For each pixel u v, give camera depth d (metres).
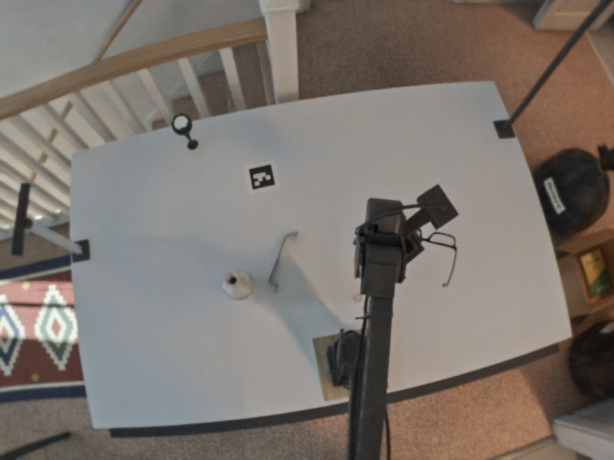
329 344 1.057
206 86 2.511
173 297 1.101
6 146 1.153
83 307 1.092
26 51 1.840
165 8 1.912
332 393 1.025
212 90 2.503
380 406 0.601
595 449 1.321
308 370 1.055
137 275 1.116
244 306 1.096
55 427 1.632
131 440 1.632
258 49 2.124
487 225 1.147
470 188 1.174
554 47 2.163
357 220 1.152
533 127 2.008
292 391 1.041
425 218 0.753
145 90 2.568
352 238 1.139
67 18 1.732
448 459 1.612
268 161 1.195
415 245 0.813
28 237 1.870
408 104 1.242
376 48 2.119
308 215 1.156
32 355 1.713
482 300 1.095
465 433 1.640
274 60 1.128
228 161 1.197
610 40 2.197
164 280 1.113
